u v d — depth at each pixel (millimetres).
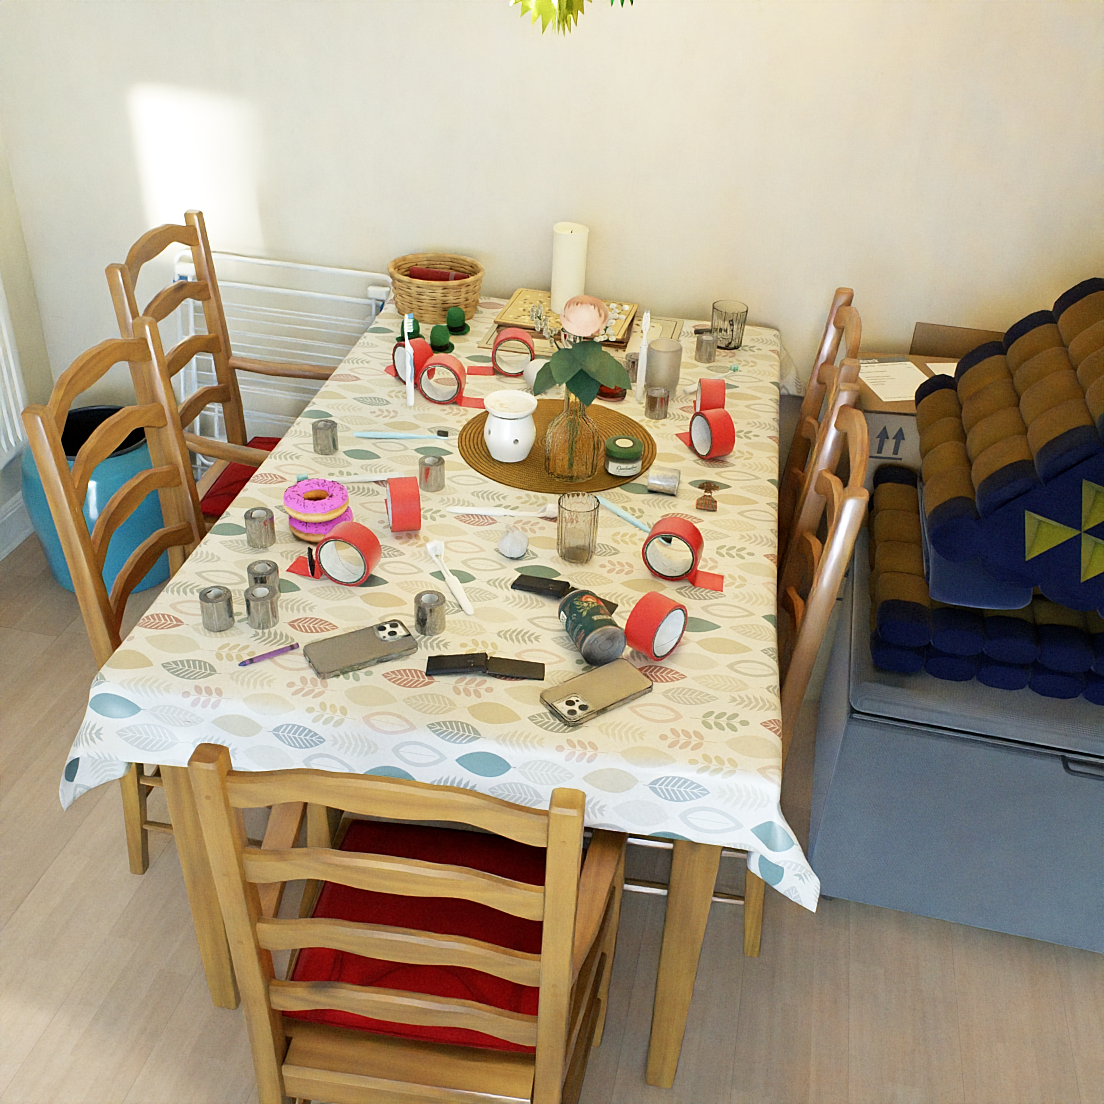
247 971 1369
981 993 2156
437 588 1806
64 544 1873
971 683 2016
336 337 3051
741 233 2684
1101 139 2422
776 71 2486
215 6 2666
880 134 2508
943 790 2067
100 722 1588
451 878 1206
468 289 2645
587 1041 1882
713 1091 1970
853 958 2208
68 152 2936
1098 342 1943
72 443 3150
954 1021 2104
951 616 1988
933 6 2360
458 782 1561
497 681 1626
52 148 2939
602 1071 1991
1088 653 1930
